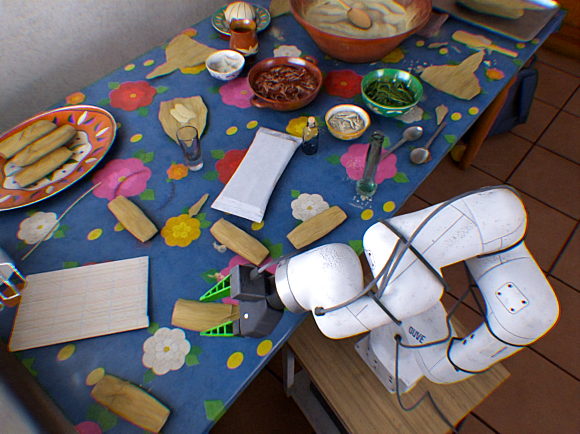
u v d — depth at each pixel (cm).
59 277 85.6
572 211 189.7
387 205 96.4
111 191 99.0
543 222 186.3
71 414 71.2
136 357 76.6
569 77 245.0
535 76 191.0
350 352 96.8
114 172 102.5
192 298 83.3
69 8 140.8
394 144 107.6
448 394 91.5
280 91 113.2
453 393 91.6
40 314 80.2
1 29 128.9
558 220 186.9
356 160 104.5
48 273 86.2
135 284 84.2
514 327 54.3
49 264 87.8
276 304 59.8
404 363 87.9
